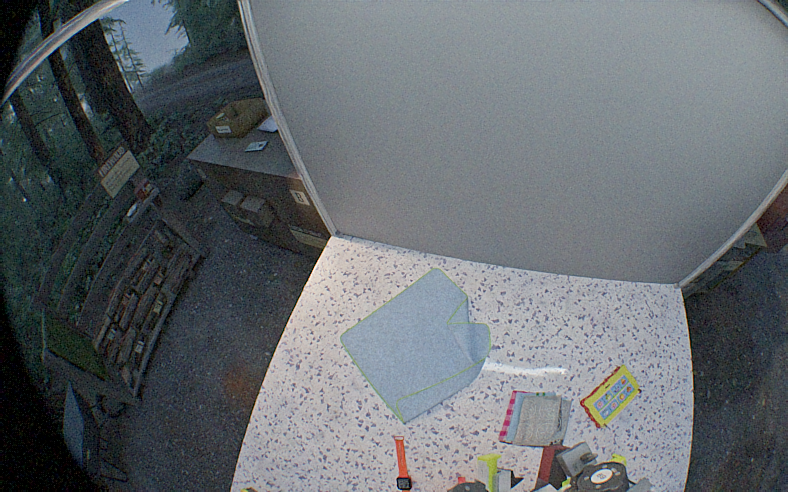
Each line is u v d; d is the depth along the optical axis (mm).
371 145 538
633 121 364
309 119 516
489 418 484
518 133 444
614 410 435
